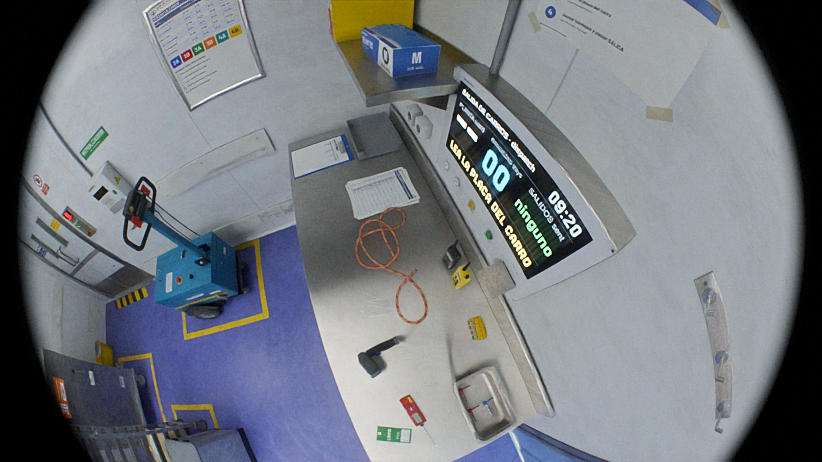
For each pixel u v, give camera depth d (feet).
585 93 0.902
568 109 1.060
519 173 1.336
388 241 3.054
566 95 1.028
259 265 5.666
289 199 5.494
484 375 2.313
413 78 1.539
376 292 2.733
